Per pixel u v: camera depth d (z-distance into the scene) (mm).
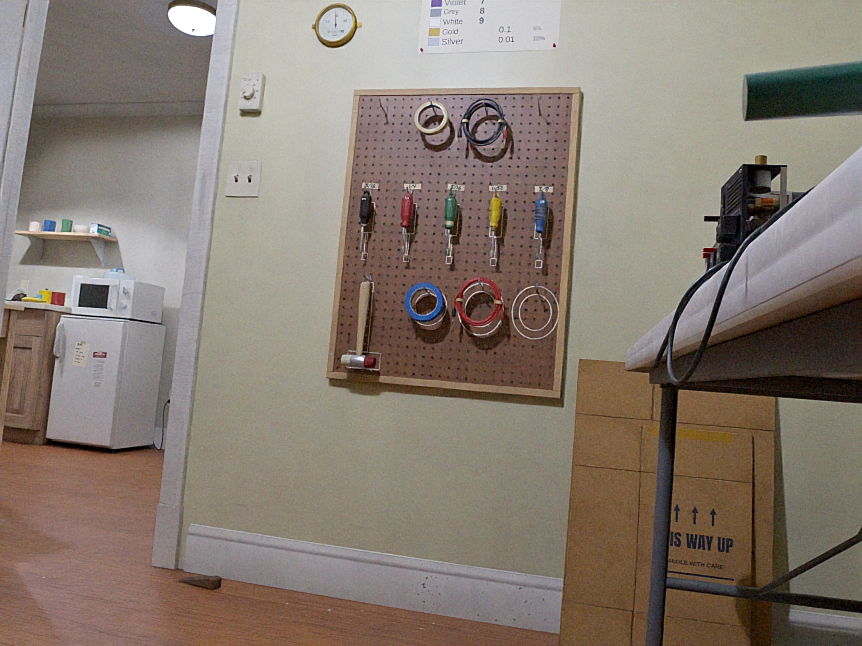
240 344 2110
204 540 2056
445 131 2010
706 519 1689
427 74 2062
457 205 1979
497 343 1914
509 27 2017
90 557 2105
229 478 2075
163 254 4831
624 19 1944
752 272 349
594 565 1712
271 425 2061
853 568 1677
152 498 3055
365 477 1980
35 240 4983
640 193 1886
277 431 2055
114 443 4250
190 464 2108
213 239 2168
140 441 4496
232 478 2072
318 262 2079
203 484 2092
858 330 323
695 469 1728
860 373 824
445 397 1951
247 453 2069
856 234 213
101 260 4915
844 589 1677
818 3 1829
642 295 1858
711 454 1731
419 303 1996
